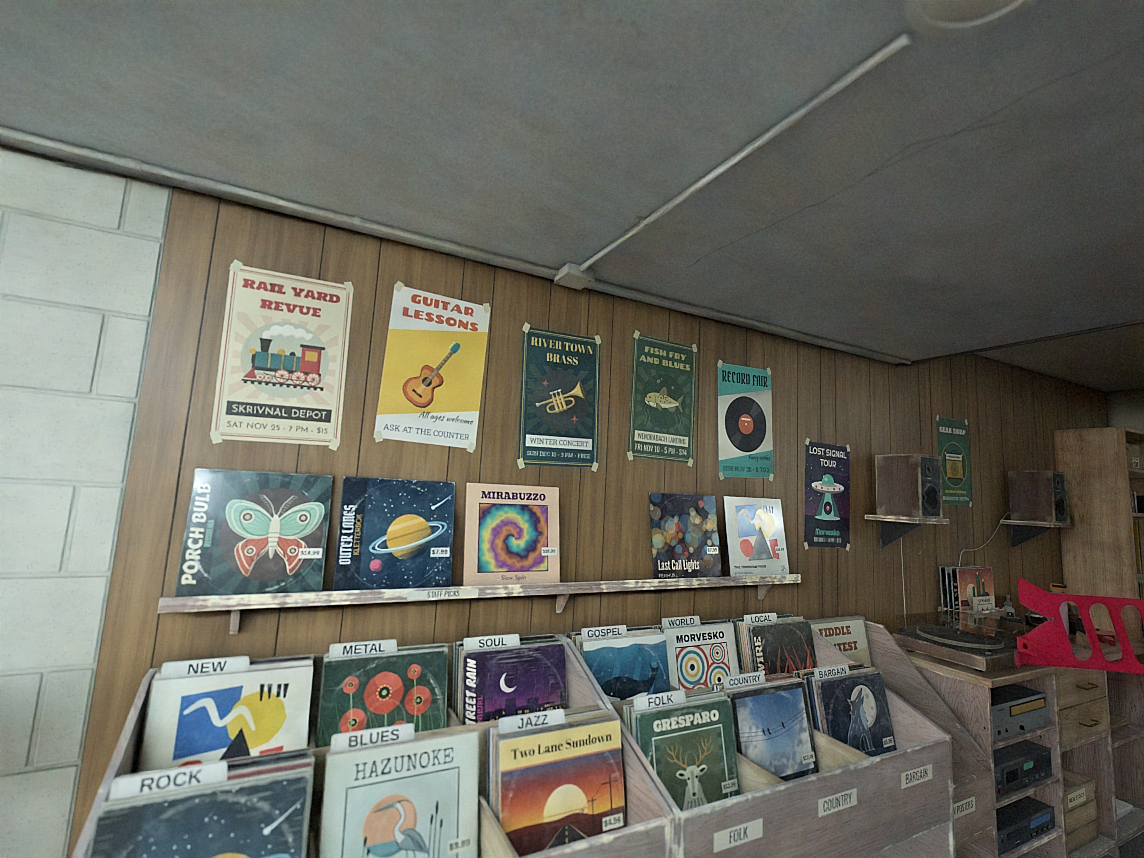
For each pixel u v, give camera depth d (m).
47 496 1.206
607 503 1.875
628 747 1.321
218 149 1.204
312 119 1.085
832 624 2.294
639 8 0.798
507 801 1.161
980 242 1.443
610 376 1.932
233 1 0.822
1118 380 3.538
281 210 1.467
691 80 0.932
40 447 1.208
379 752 1.124
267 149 1.194
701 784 1.397
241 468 1.382
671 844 1.153
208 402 1.362
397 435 1.568
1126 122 0.977
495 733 1.222
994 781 1.934
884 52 0.838
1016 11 0.765
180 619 1.295
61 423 1.228
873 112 0.985
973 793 1.869
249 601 1.299
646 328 2.023
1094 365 3.215
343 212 1.461
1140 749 2.640
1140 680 2.665
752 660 1.922
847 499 2.464
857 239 1.462
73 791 1.183
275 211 1.473
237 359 1.399
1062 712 2.228
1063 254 1.486
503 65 0.920
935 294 1.811
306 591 1.380
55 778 1.170
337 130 1.116
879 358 2.639
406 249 1.631
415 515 1.552
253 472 1.389
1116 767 2.707
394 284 1.604
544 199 1.342
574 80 0.946
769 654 1.954
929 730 1.686
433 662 1.468
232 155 1.224
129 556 1.262
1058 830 2.144
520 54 0.895
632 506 1.922
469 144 1.139
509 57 0.902
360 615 1.479
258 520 1.369
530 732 1.239
